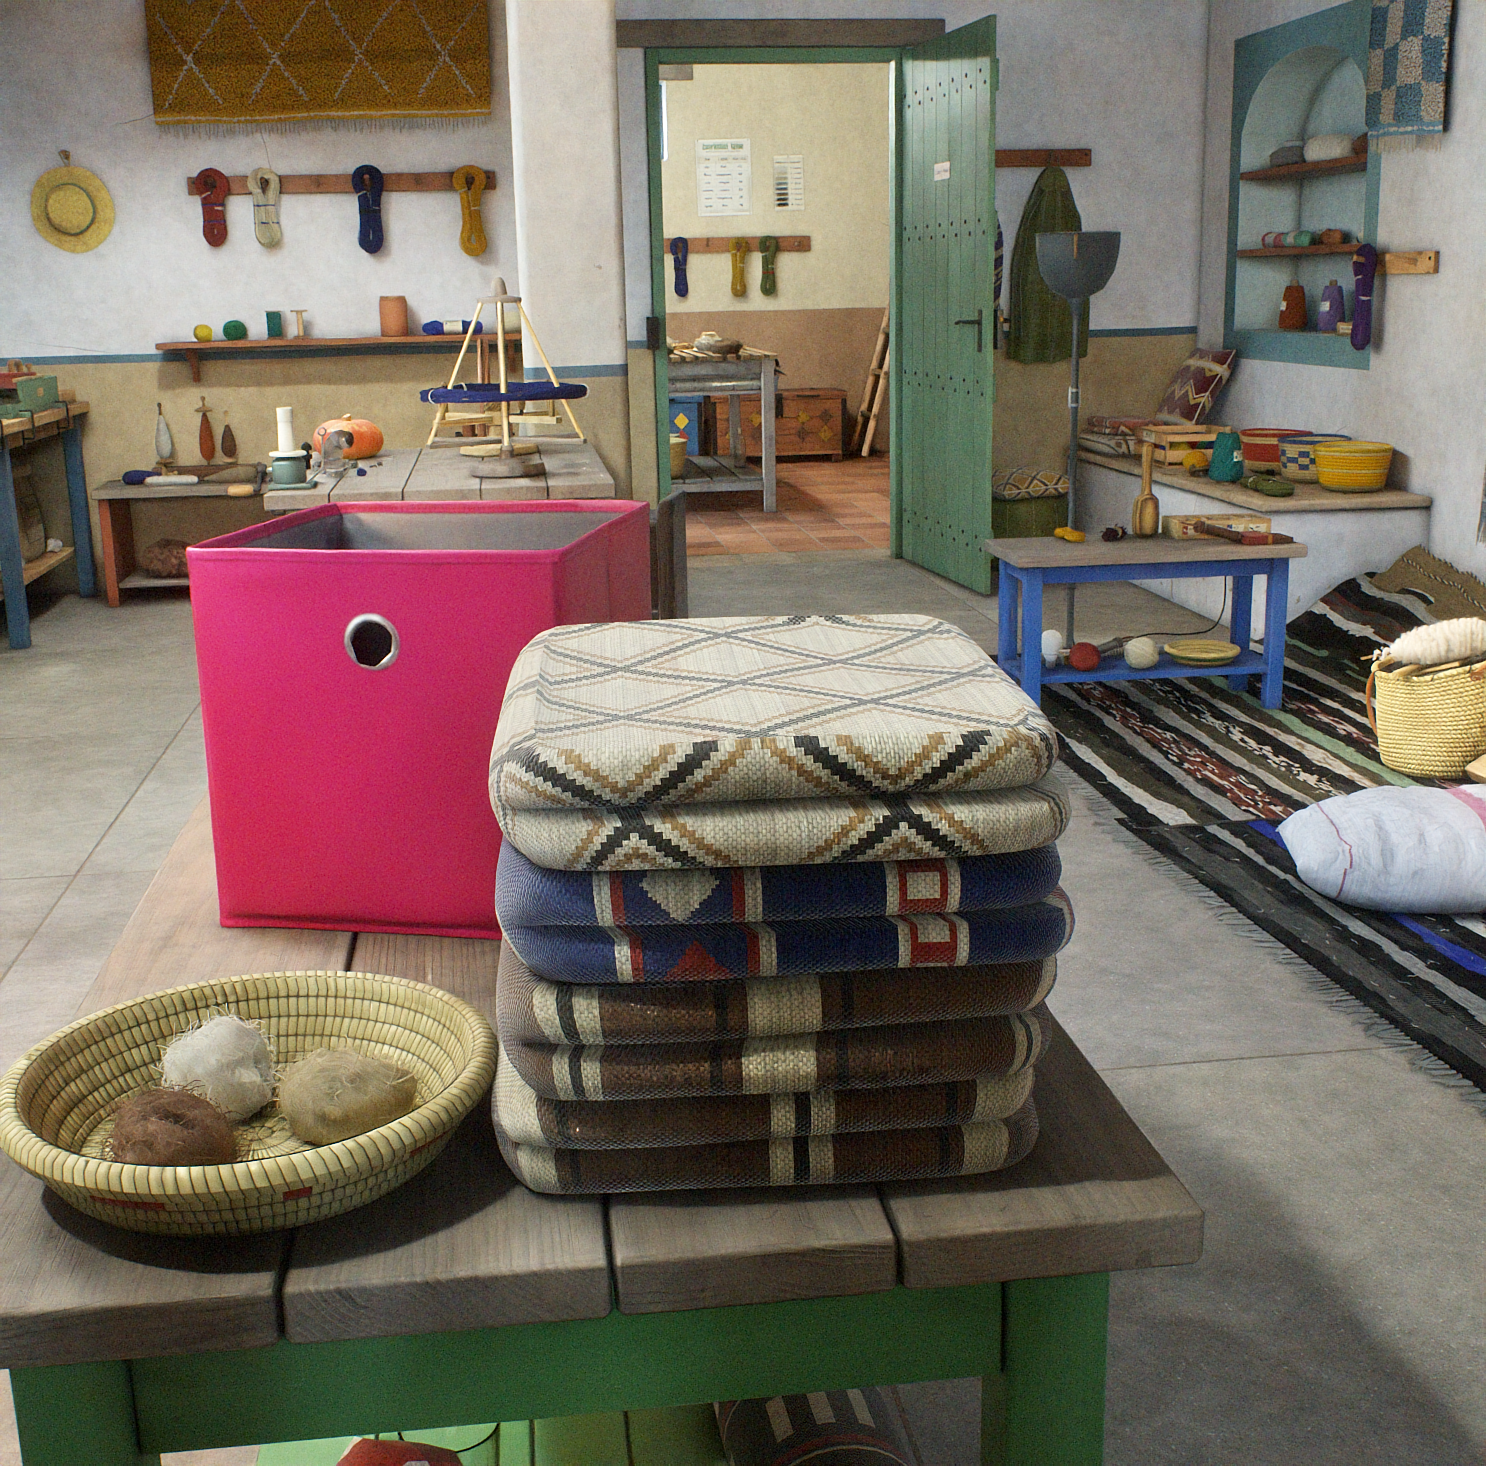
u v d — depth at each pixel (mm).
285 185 7102
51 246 7066
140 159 7032
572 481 4117
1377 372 6157
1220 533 4854
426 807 1258
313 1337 842
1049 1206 894
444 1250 865
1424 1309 2081
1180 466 6812
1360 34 6139
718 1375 924
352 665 1239
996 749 859
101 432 7260
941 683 990
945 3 7282
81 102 6954
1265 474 6502
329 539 1489
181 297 7176
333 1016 1070
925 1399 1937
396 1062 1043
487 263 7297
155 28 6865
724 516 9382
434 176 7166
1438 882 3285
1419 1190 2353
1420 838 3299
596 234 5064
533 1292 851
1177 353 7756
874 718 903
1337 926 3294
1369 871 3296
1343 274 6920
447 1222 891
